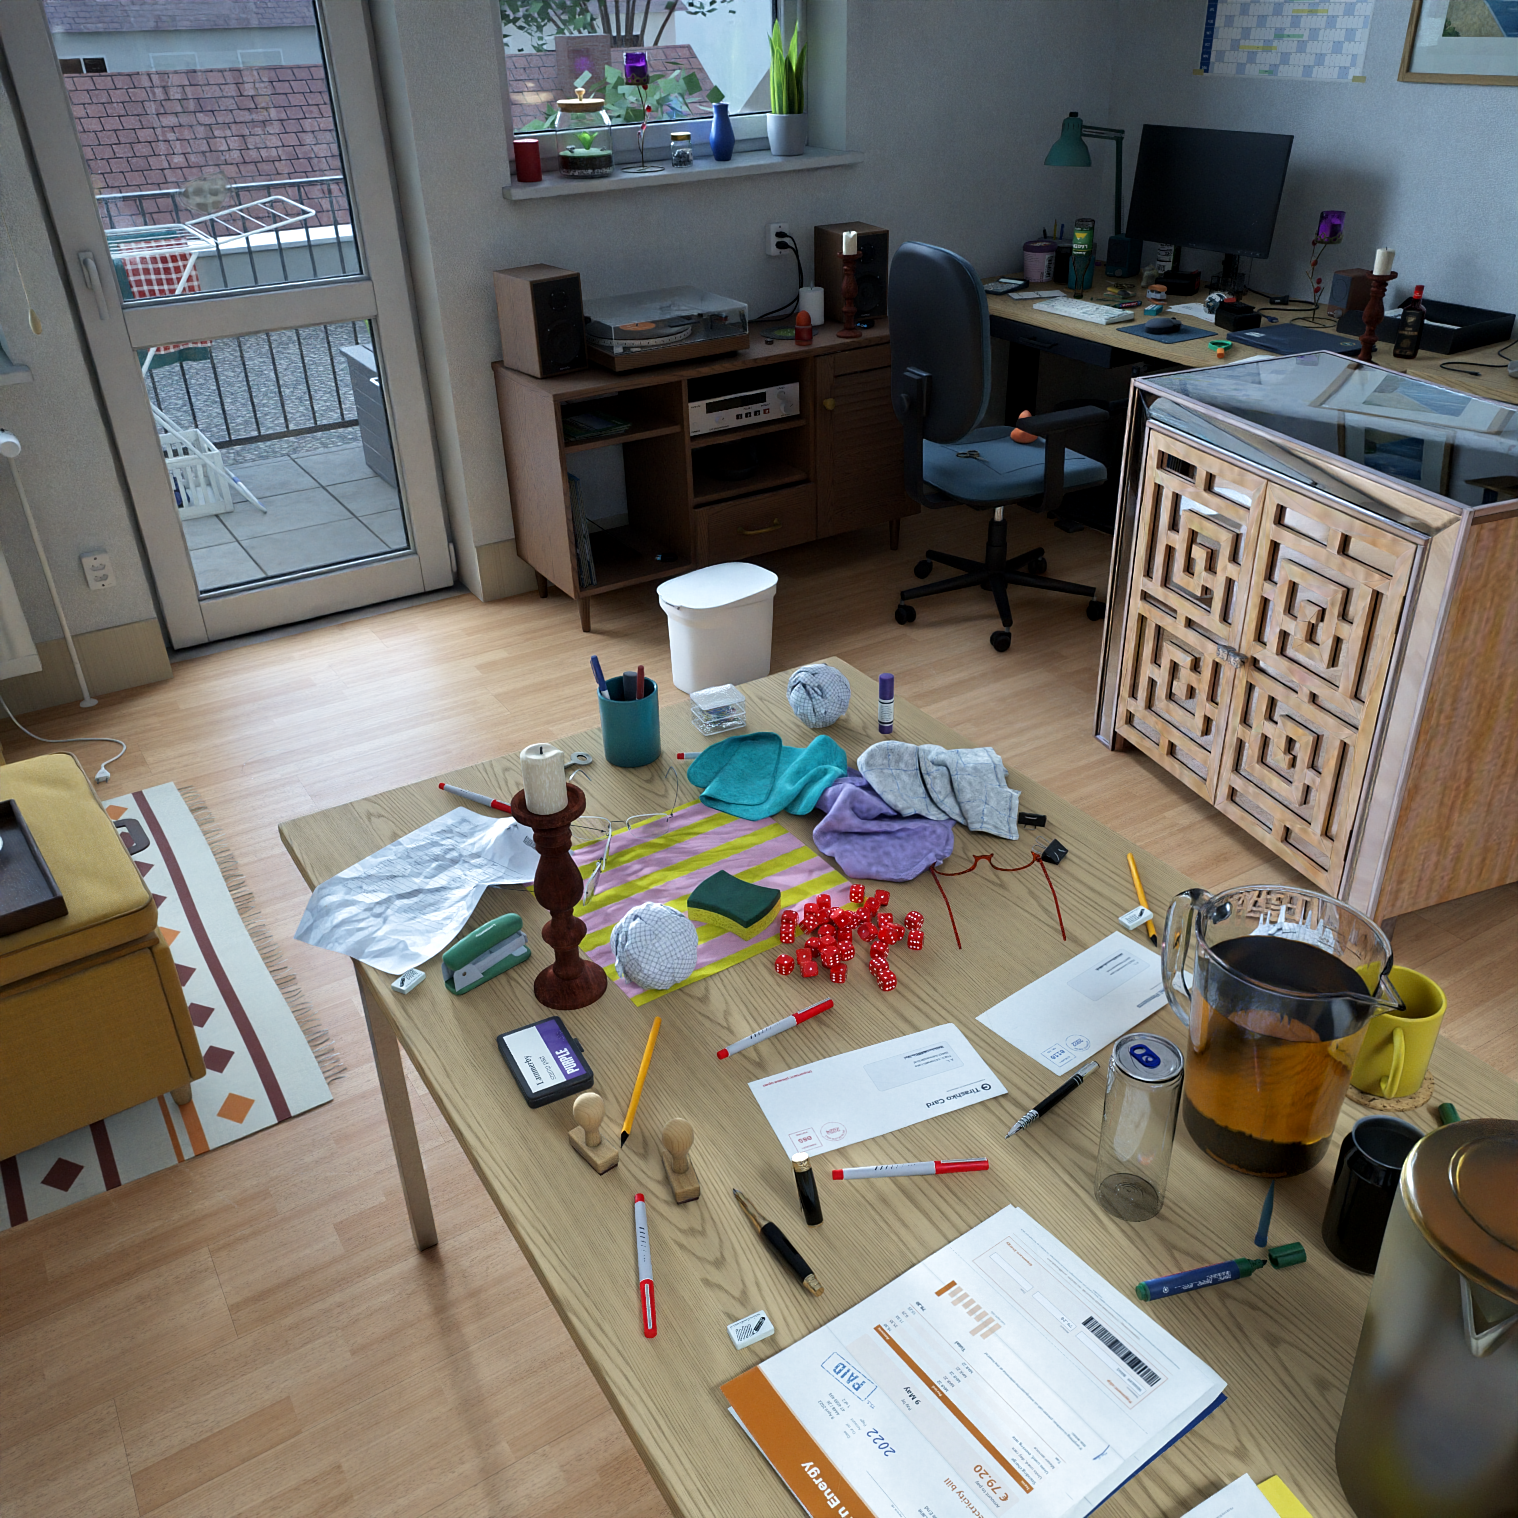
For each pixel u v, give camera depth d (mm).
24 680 3596
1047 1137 1235
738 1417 999
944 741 1866
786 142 4137
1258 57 4165
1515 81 3552
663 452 3981
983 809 1659
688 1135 1161
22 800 2396
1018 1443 975
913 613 3959
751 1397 1003
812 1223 1147
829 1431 985
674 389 3812
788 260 4282
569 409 4005
